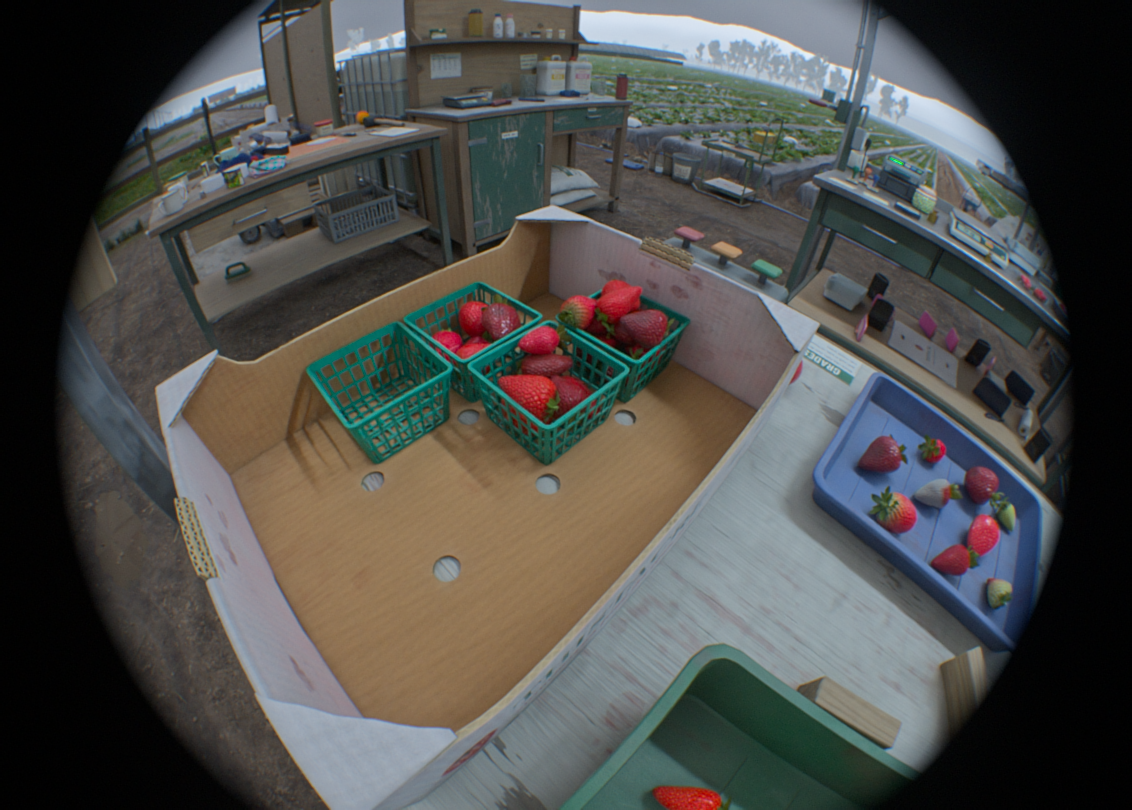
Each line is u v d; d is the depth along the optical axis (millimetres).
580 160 4180
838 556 315
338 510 323
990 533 286
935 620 264
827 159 4914
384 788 112
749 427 286
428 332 436
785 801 183
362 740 124
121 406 284
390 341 415
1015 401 1419
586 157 4297
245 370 305
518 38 1969
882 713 192
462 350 392
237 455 334
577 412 336
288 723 122
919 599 280
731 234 2957
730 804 177
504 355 405
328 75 2336
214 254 2584
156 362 1707
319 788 107
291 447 364
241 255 2532
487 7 1861
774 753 206
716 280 385
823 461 344
